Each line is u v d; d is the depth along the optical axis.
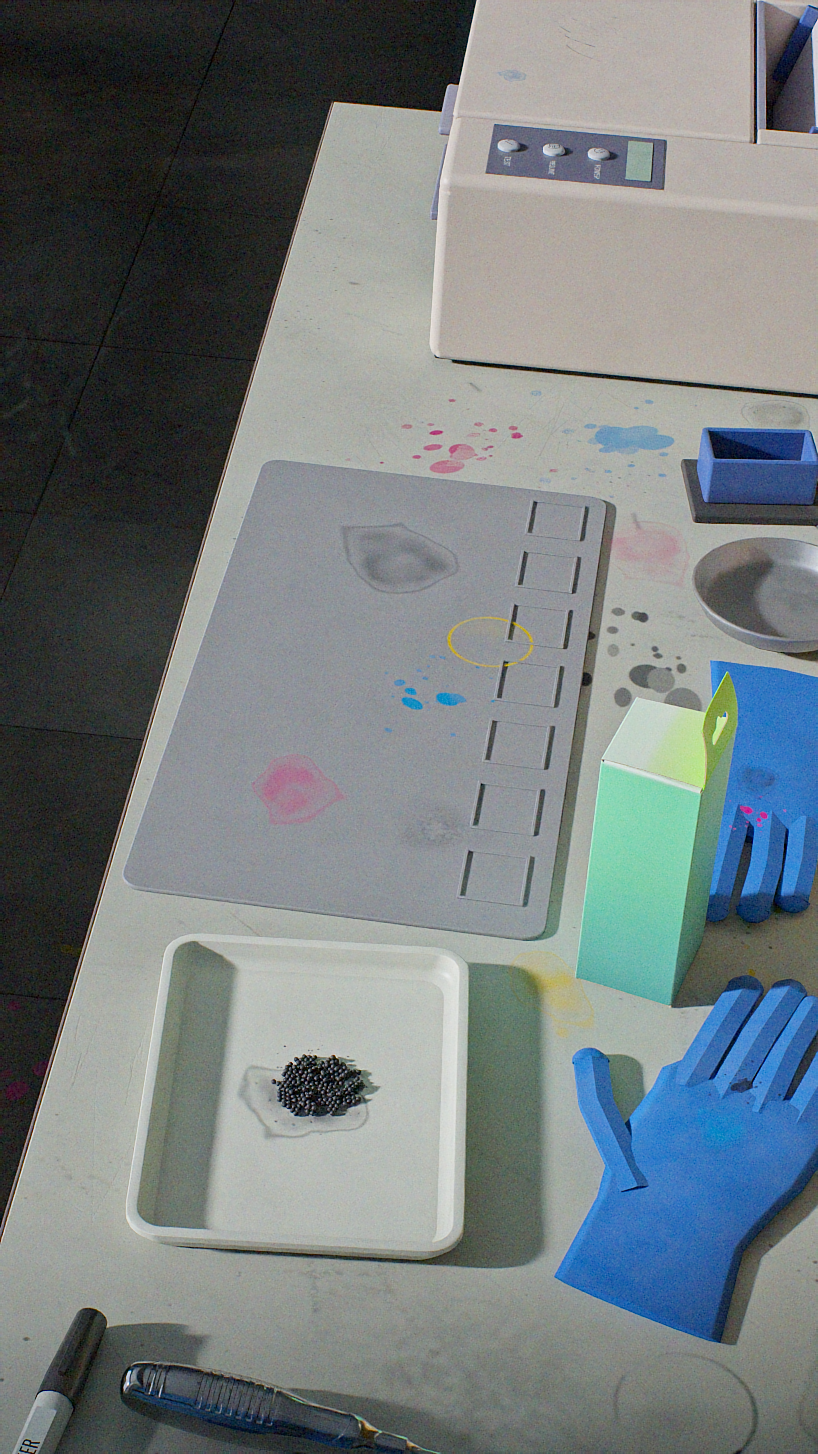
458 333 1.891
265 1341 1.213
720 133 1.896
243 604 1.660
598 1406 1.194
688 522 1.766
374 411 1.856
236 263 3.694
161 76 4.157
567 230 1.835
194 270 3.672
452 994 1.390
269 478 1.775
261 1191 1.280
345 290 1.989
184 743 1.548
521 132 1.878
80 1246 1.251
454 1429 1.180
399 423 1.845
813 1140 1.319
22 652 2.962
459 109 1.905
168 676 1.603
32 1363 1.196
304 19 4.358
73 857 2.694
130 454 3.293
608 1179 1.294
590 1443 1.178
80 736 2.850
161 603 3.050
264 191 3.868
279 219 3.803
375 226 2.072
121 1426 1.172
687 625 1.673
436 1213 1.275
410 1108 1.328
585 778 1.547
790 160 1.868
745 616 1.670
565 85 1.946
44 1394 1.163
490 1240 1.267
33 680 2.923
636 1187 1.288
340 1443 1.150
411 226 2.075
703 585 1.688
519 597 1.682
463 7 3.518
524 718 1.584
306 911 1.442
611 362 1.893
